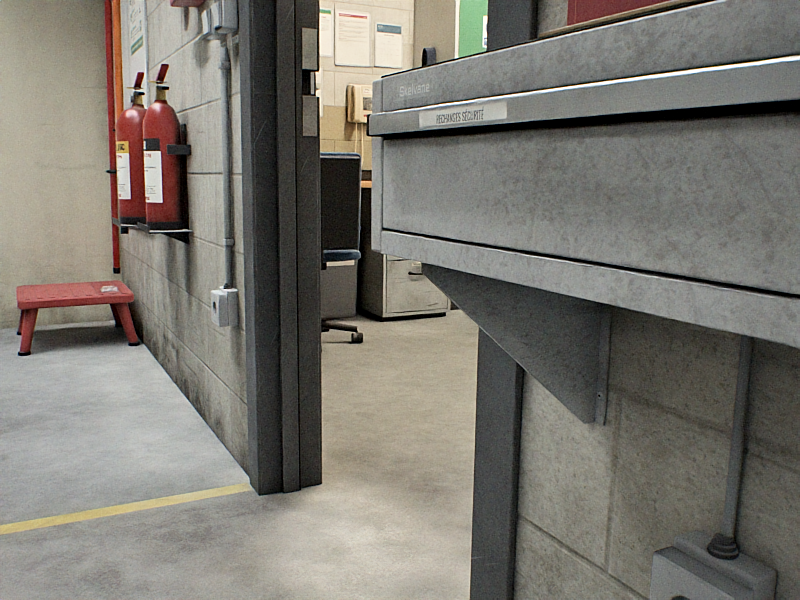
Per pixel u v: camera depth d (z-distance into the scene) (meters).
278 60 1.730
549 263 0.455
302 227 1.837
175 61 2.488
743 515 0.621
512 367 0.881
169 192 2.387
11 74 3.677
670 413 0.685
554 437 0.839
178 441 2.273
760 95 0.302
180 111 2.467
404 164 0.611
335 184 3.260
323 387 2.869
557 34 0.443
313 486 1.962
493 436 0.927
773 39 0.312
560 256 0.449
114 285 3.717
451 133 0.566
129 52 3.279
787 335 0.316
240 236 1.921
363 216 4.243
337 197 3.278
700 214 0.353
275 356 1.858
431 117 0.535
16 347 3.438
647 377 0.708
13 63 3.673
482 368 0.939
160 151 2.355
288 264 1.821
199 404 2.512
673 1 0.364
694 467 0.664
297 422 1.899
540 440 0.863
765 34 0.315
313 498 1.890
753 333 0.331
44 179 3.823
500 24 0.854
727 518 0.613
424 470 2.078
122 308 3.480
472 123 0.490
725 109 0.350
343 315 4.238
